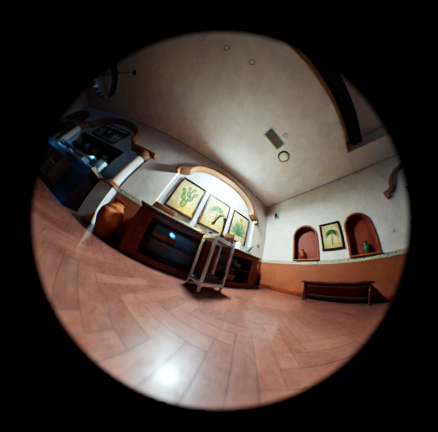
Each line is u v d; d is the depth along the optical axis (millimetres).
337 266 1008
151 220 1268
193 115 1581
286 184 2735
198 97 1111
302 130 1136
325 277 1146
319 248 1599
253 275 2130
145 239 1332
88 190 709
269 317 591
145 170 1681
